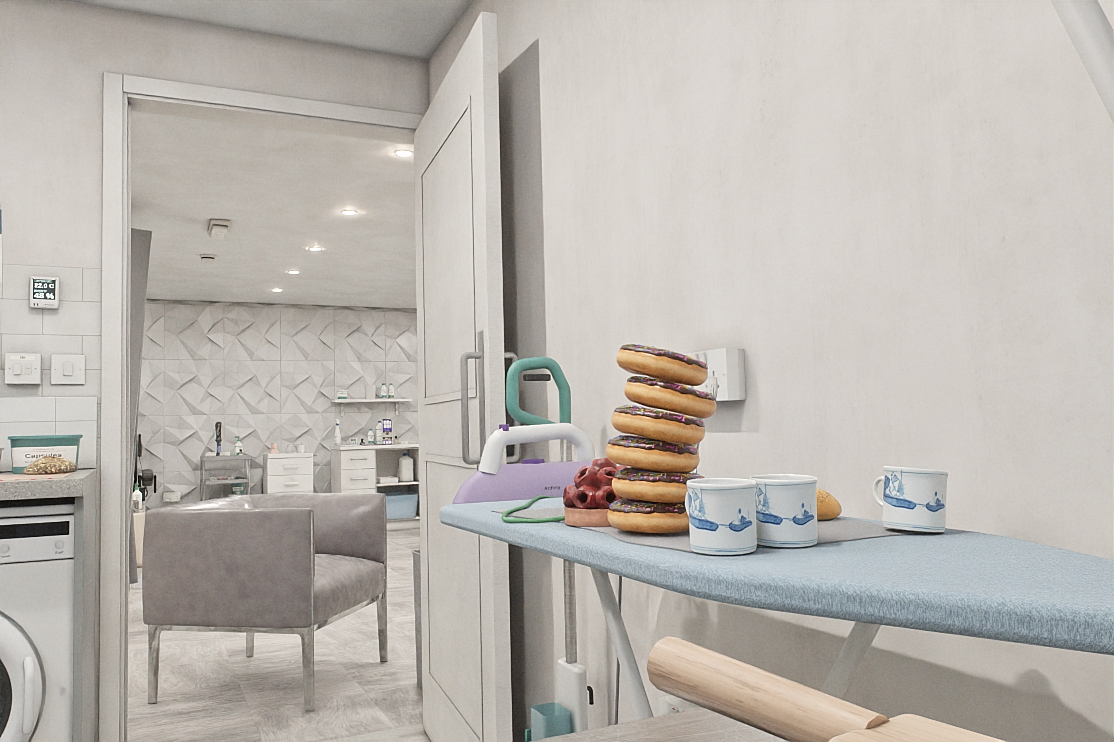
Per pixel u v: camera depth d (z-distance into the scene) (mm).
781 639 1361
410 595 5241
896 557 761
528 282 2259
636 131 1767
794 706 290
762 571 707
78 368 2523
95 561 2496
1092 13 326
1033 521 977
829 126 1270
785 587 682
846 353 1237
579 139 1998
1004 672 1009
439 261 2621
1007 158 1008
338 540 3713
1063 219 946
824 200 1279
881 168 1180
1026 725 984
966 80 1059
